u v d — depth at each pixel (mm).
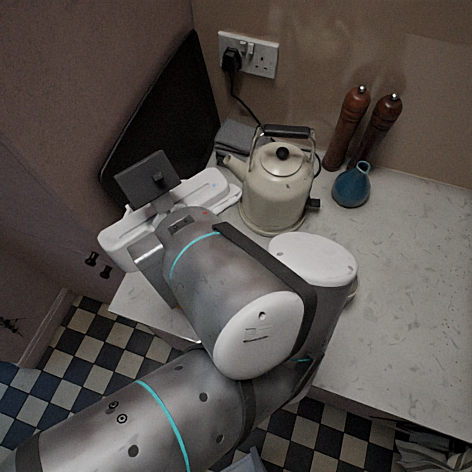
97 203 618
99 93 530
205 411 291
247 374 296
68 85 464
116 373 1571
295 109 880
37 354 1563
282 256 339
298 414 1495
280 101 874
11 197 607
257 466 1044
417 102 749
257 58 777
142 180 394
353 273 336
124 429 259
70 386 1548
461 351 745
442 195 916
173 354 1605
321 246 366
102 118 556
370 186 865
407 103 759
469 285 809
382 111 727
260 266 309
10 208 676
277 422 1482
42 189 515
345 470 1406
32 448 242
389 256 841
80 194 562
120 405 278
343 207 901
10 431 1473
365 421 1482
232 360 273
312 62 750
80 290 1517
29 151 435
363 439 1454
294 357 372
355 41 679
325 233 869
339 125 808
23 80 395
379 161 941
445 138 805
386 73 715
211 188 459
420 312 782
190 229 358
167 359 1597
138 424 265
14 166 471
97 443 247
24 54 386
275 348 294
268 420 1486
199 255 324
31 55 395
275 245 357
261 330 269
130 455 249
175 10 672
